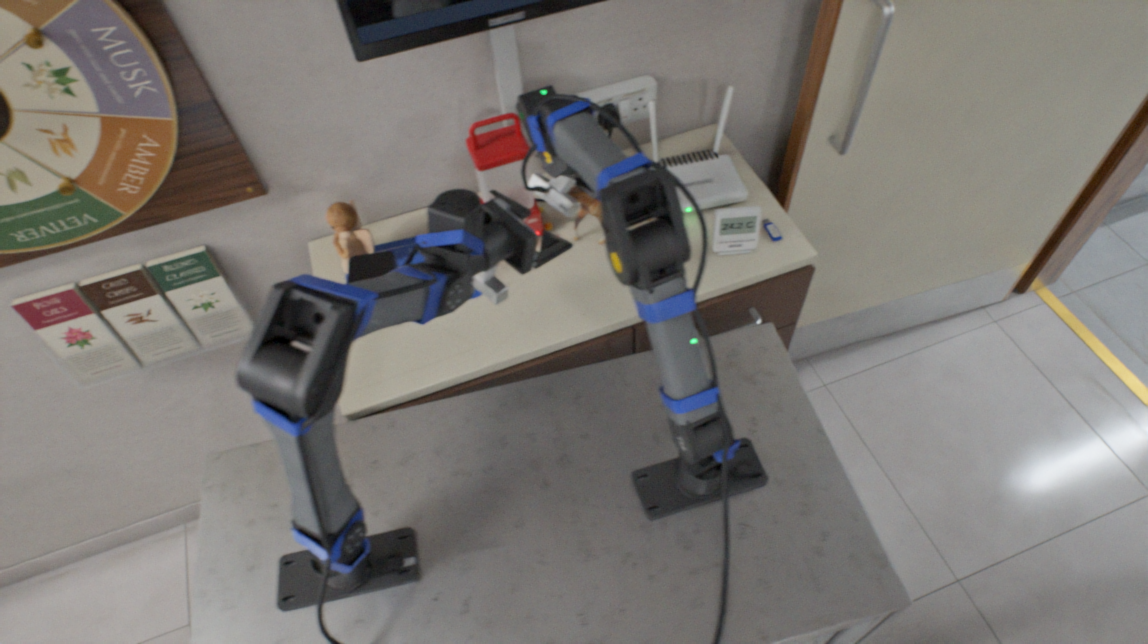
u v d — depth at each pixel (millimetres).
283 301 750
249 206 1254
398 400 1156
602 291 1255
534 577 967
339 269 1311
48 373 1373
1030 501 1865
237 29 1024
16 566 1796
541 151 1056
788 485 1029
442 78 1201
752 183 1398
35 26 893
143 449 1642
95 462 1616
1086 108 1589
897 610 944
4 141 982
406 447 1090
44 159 1021
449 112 1257
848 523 993
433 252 949
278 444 776
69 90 963
